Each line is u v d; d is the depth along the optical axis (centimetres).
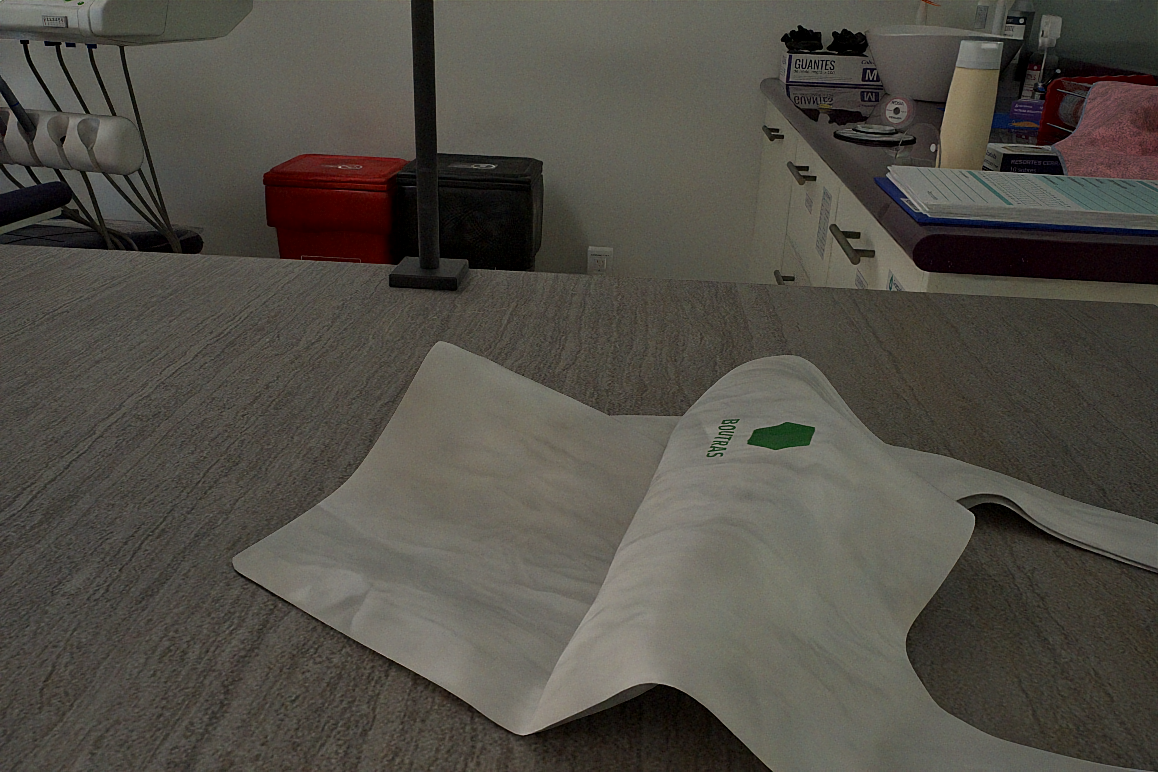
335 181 234.9
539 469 47.0
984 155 123.5
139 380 62.3
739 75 246.7
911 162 132.6
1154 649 40.0
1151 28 171.7
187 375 63.3
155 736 33.7
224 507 48.0
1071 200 102.0
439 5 246.4
